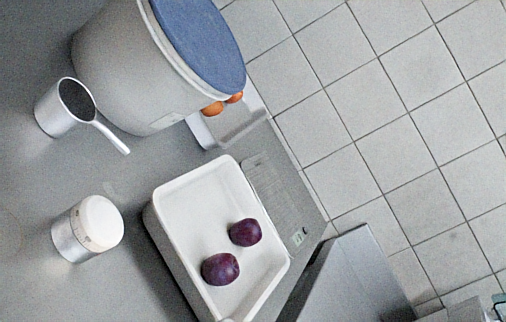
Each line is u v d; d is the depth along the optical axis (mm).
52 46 773
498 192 1304
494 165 1294
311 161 1430
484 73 1256
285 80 1404
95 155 744
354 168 1400
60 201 645
